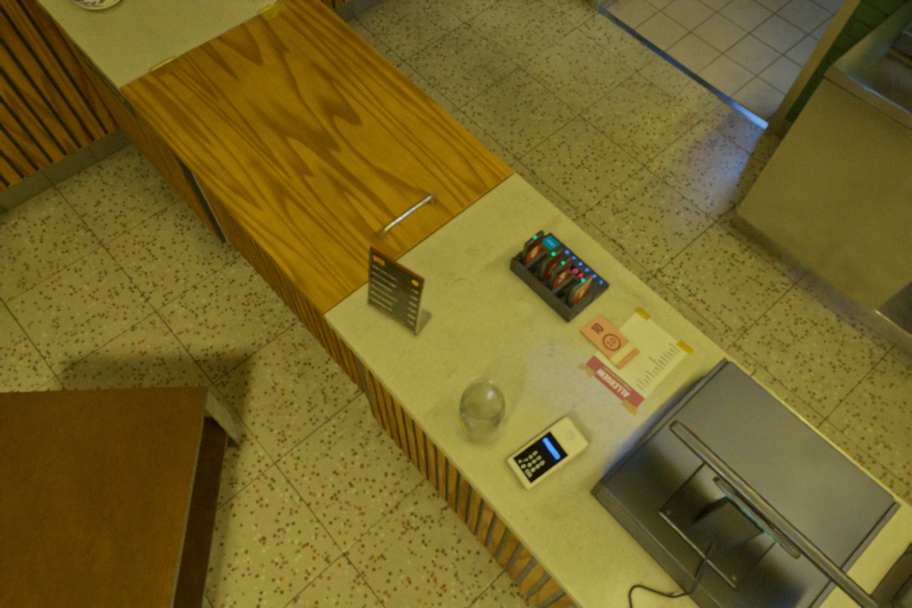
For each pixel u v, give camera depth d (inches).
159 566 73.18
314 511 92.93
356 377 90.99
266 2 84.30
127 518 75.34
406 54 133.04
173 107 76.27
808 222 100.20
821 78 112.67
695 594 52.81
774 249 112.51
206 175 72.13
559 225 70.25
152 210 114.91
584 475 58.43
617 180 120.06
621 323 65.20
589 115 126.85
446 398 61.31
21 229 112.53
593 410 61.12
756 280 111.27
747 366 104.29
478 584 89.22
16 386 100.32
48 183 115.52
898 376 104.17
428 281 66.85
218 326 105.34
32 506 75.82
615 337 64.17
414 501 93.81
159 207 115.23
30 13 96.68
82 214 114.17
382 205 70.91
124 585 72.32
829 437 99.55
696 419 56.85
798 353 105.49
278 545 90.87
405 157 73.90
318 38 81.78
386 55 132.79
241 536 91.30
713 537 50.97
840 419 100.82
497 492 57.59
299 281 66.52
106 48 79.97
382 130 75.56
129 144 120.90
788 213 101.90
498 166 73.61
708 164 122.06
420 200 71.32
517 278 67.23
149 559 73.48
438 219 70.26
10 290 107.42
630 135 124.83
